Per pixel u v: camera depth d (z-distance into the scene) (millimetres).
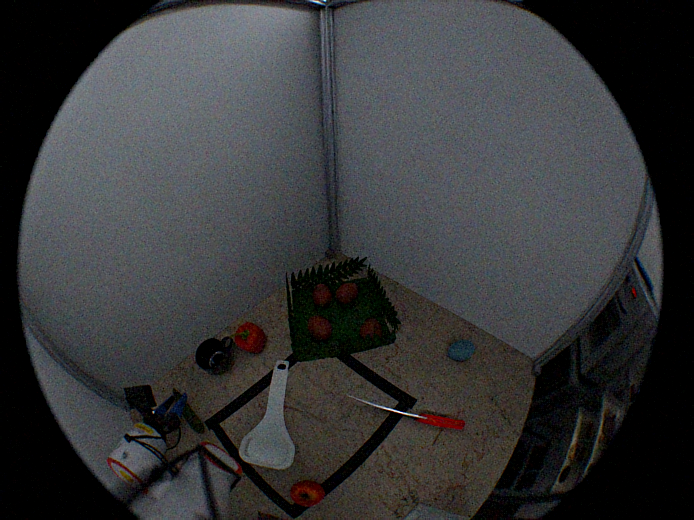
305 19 218
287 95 359
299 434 336
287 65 302
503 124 226
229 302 524
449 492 185
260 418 357
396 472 257
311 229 663
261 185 449
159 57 91
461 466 233
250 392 405
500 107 208
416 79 280
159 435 159
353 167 543
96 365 185
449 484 203
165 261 331
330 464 282
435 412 356
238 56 213
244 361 469
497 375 391
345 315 584
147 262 294
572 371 403
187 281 395
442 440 298
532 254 312
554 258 269
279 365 467
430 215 466
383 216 572
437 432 316
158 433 164
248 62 238
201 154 299
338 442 323
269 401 380
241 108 304
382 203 549
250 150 379
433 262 533
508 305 411
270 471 257
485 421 305
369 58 298
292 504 195
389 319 532
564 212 213
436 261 524
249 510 160
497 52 121
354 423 357
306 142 480
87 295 171
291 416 368
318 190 604
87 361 158
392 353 488
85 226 142
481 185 335
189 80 181
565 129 125
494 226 359
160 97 160
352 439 328
